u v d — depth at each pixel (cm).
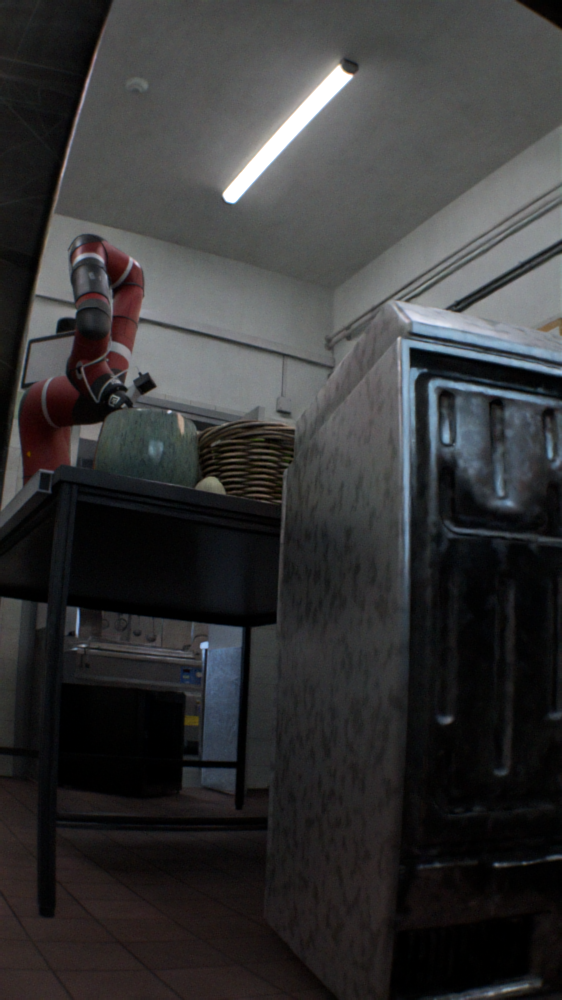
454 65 306.0
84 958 107.1
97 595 298.5
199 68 318.4
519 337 102.7
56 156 15.0
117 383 185.7
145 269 455.8
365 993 79.7
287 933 114.8
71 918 130.6
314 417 138.8
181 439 175.2
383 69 314.0
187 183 408.3
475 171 382.2
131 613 323.3
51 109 15.1
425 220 431.9
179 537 191.4
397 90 327.3
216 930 132.9
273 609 309.6
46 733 137.2
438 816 84.1
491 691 89.1
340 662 106.1
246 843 239.2
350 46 300.9
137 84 324.8
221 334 466.3
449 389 97.1
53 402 201.9
